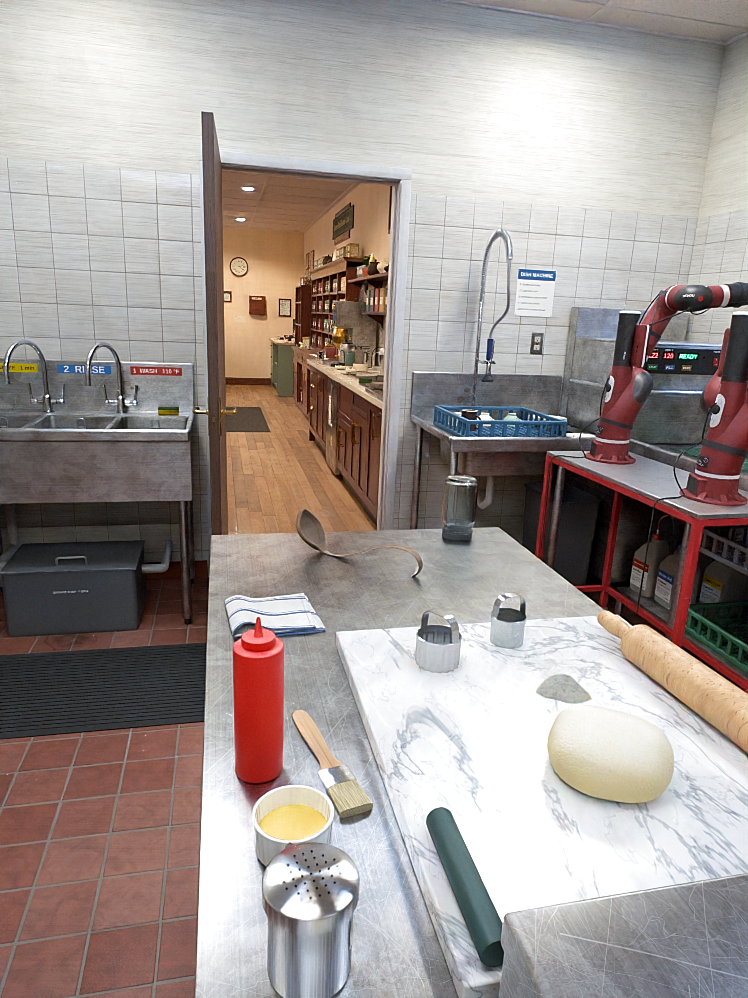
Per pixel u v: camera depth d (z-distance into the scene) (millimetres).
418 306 3518
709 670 882
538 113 3385
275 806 690
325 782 751
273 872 525
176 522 3552
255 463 6444
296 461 6611
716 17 3201
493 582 1368
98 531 3476
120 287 3186
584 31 3326
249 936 571
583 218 3582
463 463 3181
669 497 2257
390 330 3564
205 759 793
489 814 689
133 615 3016
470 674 959
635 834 671
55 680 2598
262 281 12658
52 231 3062
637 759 699
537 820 684
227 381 13006
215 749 811
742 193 3401
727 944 435
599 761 703
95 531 3472
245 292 12646
